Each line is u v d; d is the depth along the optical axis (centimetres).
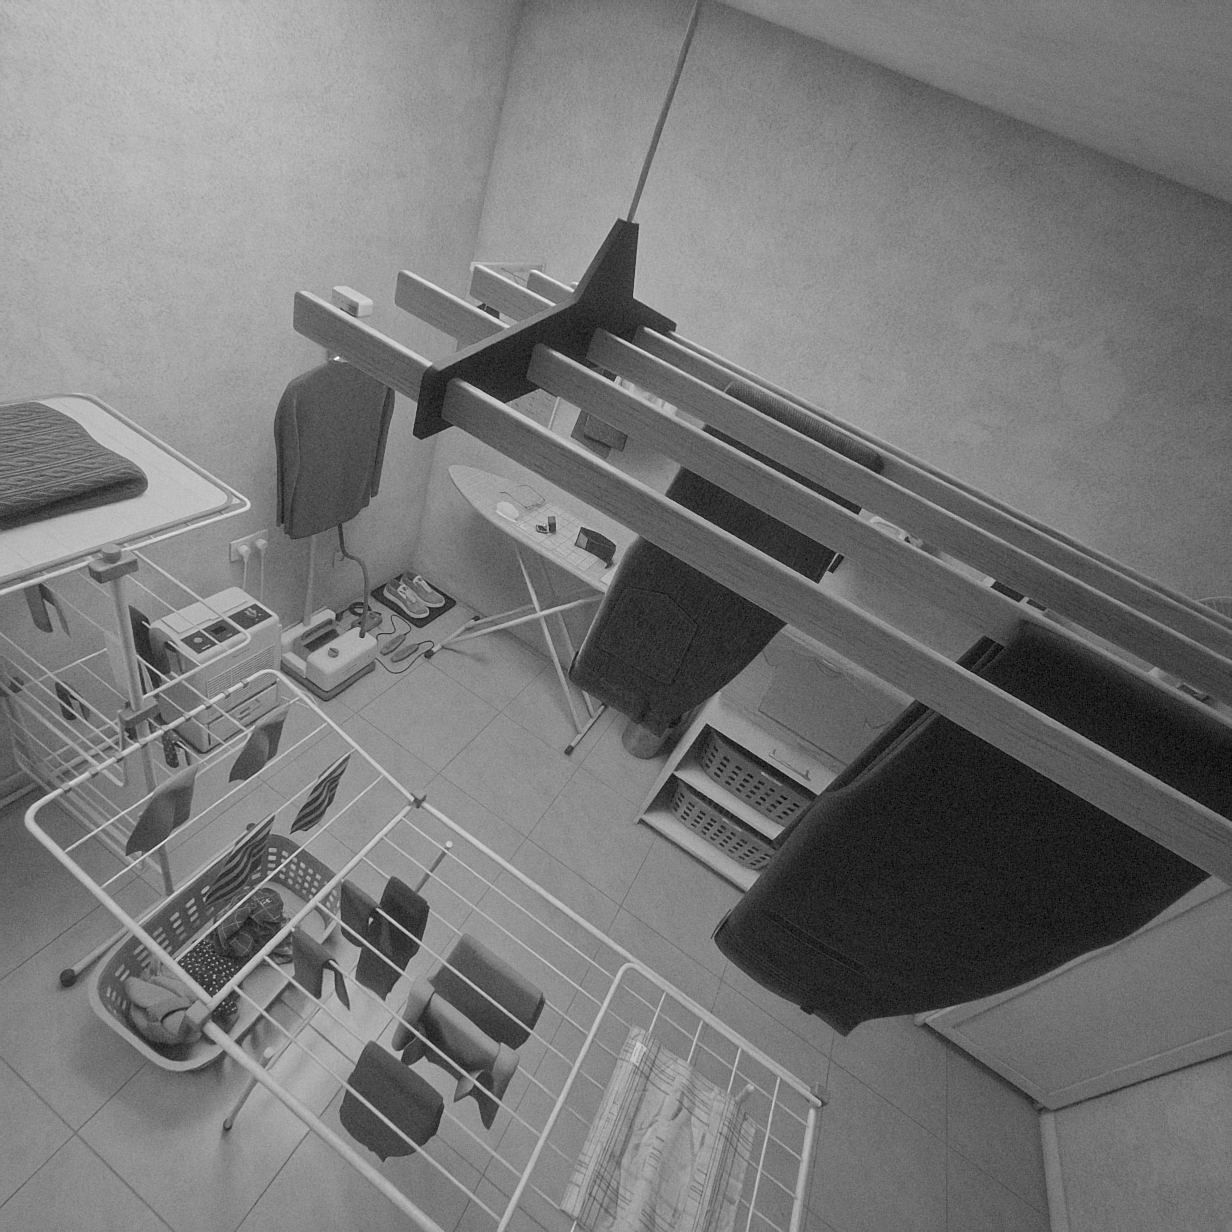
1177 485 182.9
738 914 54.7
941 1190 202.5
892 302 194.7
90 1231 138.8
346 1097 120.5
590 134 212.3
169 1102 158.1
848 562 236.3
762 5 165.6
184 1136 154.5
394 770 249.4
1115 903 38.8
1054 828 38.6
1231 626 53.9
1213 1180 173.5
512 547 308.0
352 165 183.0
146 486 125.3
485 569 322.6
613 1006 210.8
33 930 174.4
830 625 32.0
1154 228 162.4
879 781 42.9
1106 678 34.6
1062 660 35.1
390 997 191.1
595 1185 101.4
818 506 38.6
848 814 45.1
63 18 116.0
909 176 179.8
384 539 307.2
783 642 249.7
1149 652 41.8
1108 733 34.9
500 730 282.5
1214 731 33.7
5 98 115.2
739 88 188.6
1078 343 179.1
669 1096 114.9
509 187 232.3
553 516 250.6
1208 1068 190.6
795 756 213.2
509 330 39.6
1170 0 81.1
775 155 191.8
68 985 167.4
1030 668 35.6
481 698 292.9
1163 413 177.4
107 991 170.0
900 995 49.5
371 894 211.5
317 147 171.0
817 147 186.4
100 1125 151.2
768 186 196.1
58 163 126.5
